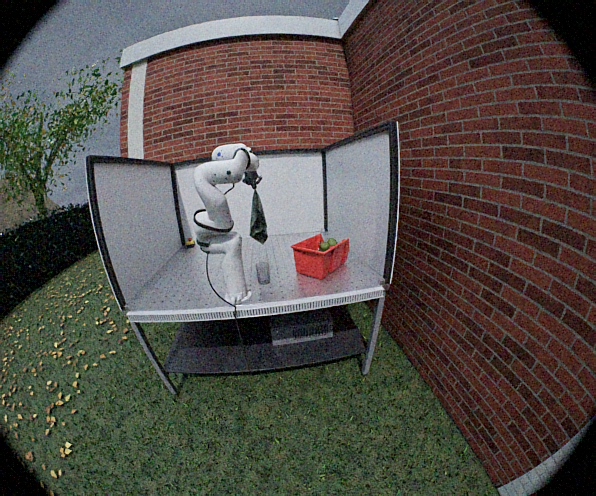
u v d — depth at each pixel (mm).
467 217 776
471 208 742
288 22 1271
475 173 674
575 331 185
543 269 379
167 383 1029
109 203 777
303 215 1910
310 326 1289
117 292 780
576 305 204
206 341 1333
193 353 1213
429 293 1110
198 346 1280
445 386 879
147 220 1185
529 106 273
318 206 1903
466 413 651
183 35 1152
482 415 537
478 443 472
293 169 1758
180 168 1595
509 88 322
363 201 1178
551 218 328
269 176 1749
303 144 1823
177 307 872
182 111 1531
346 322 1480
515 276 520
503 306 576
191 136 1637
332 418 964
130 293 922
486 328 661
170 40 1143
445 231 944
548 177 306
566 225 261
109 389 957
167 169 1493
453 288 906
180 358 1157
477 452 443
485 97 464
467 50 405
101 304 2053
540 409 218
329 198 1797
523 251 477
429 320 1104
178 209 1685
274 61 1483
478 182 669
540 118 248
